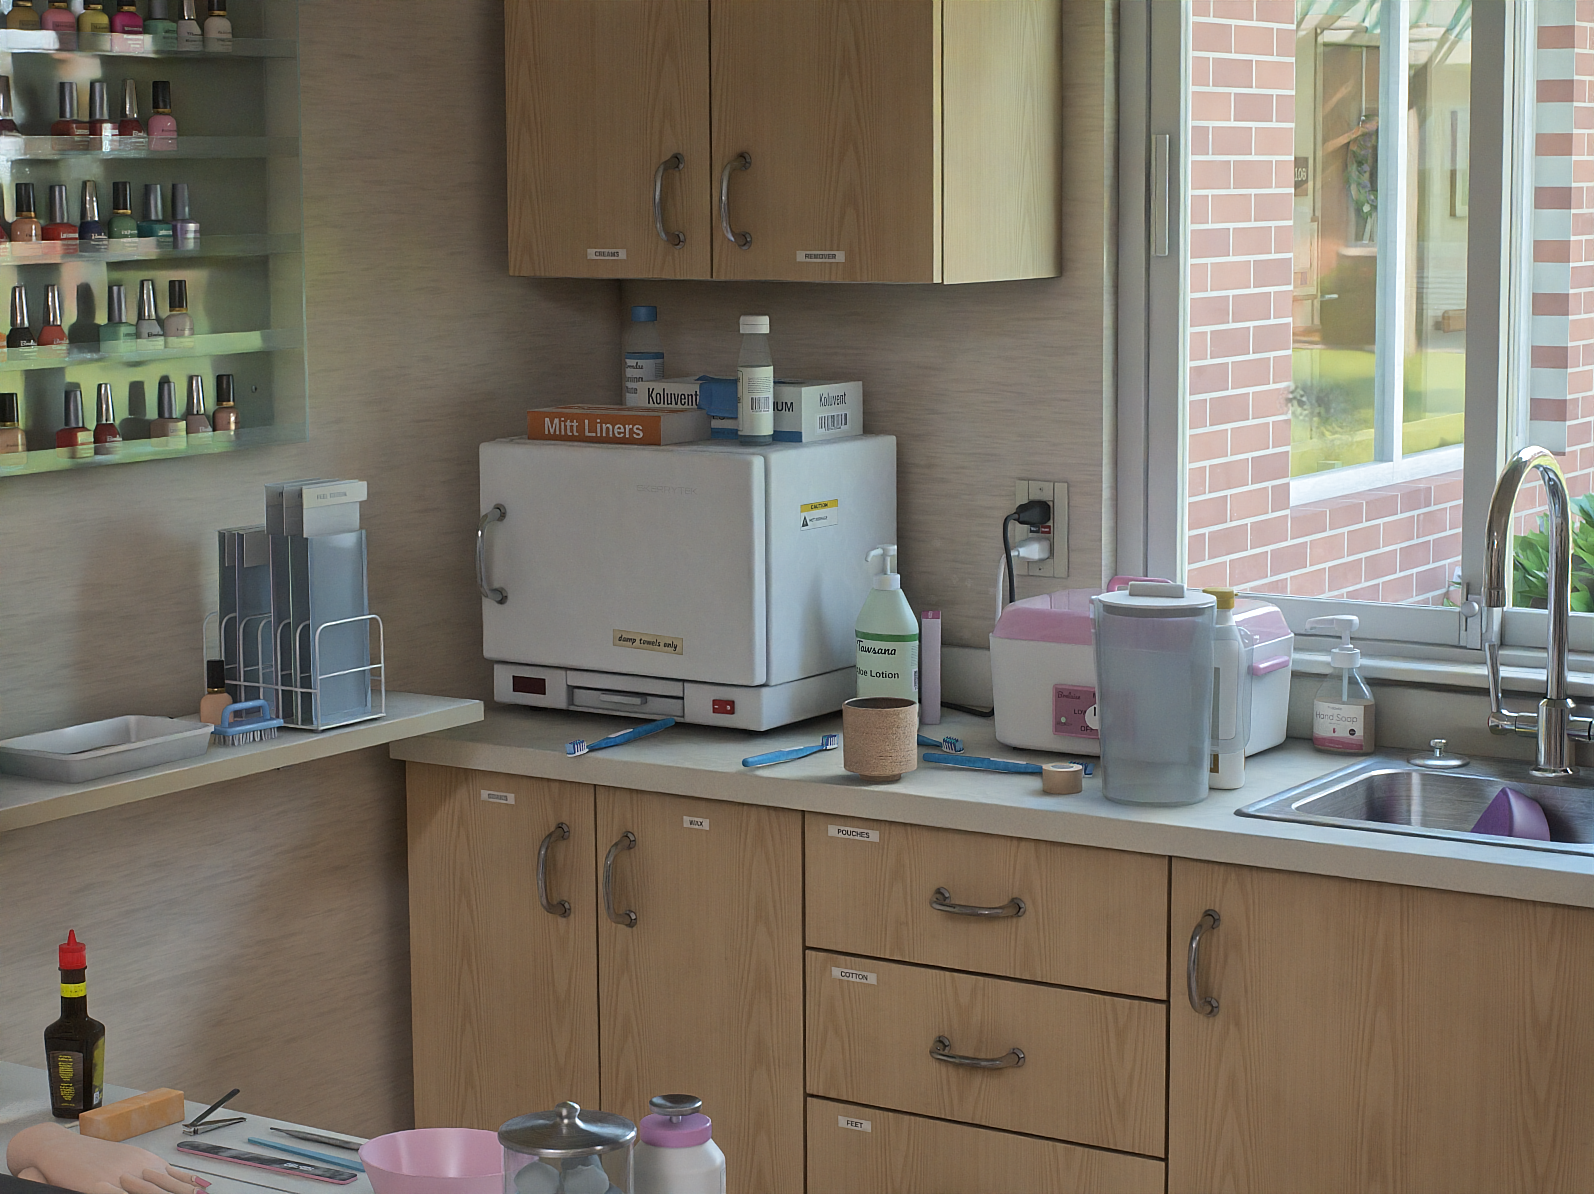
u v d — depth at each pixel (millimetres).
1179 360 3723
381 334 3715
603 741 3593
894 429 3897
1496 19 3462
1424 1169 3077
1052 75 3693
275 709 3399
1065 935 3270
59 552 3311
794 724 3743
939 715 3733
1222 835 3129
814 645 3699
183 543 3464
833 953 3435
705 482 3608
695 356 4048
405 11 3711
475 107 3830
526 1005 3678
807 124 3572
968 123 3540
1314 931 3113
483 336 3873
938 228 3506
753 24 3596
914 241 3512
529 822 3644
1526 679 3448
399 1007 3824
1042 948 3286
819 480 3685
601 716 3807
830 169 3562
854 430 3822
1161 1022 3219
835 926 3426
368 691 3441
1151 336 3737
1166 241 3700
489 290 3876
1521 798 3330
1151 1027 3226
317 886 3685
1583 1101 2979
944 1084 3372
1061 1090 3293
